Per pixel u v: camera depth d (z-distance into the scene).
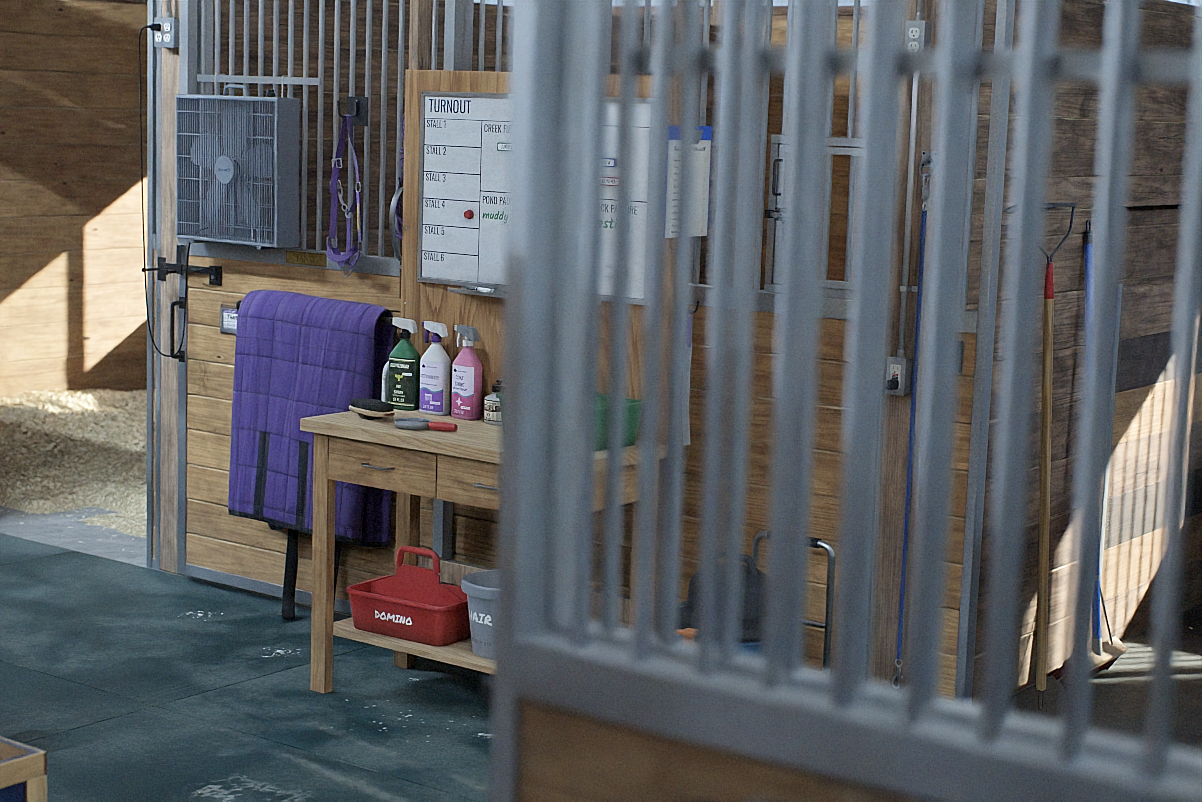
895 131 1.865
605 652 2.034
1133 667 6.943
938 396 1.786
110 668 6.541
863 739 1.837
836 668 1.867
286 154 7.095
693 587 5.687
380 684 6.468
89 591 7.532
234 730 5.951
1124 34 1.651
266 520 7.109
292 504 7.020
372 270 6.999
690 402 6.355
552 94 2.016
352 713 6.154
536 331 2.038
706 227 6.012
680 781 1.975
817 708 1.868
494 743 2.100
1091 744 1.788
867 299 1.818
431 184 6.418
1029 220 1.719
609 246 6.030
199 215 7.323
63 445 9.806
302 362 6.981
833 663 1.871
